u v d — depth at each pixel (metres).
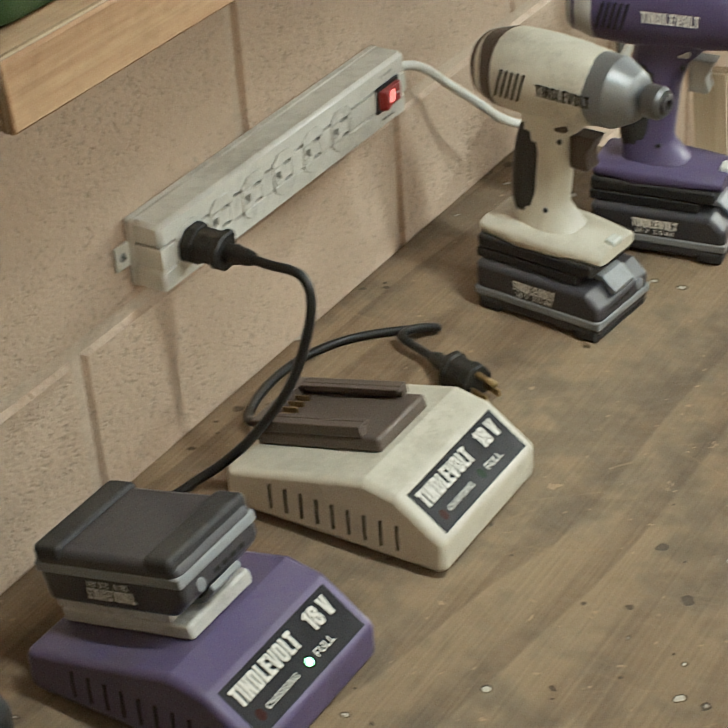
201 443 1.361
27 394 1.210
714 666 1.129
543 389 1.393
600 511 1.264
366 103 1.421
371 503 1.212
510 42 1.380
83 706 1.134
